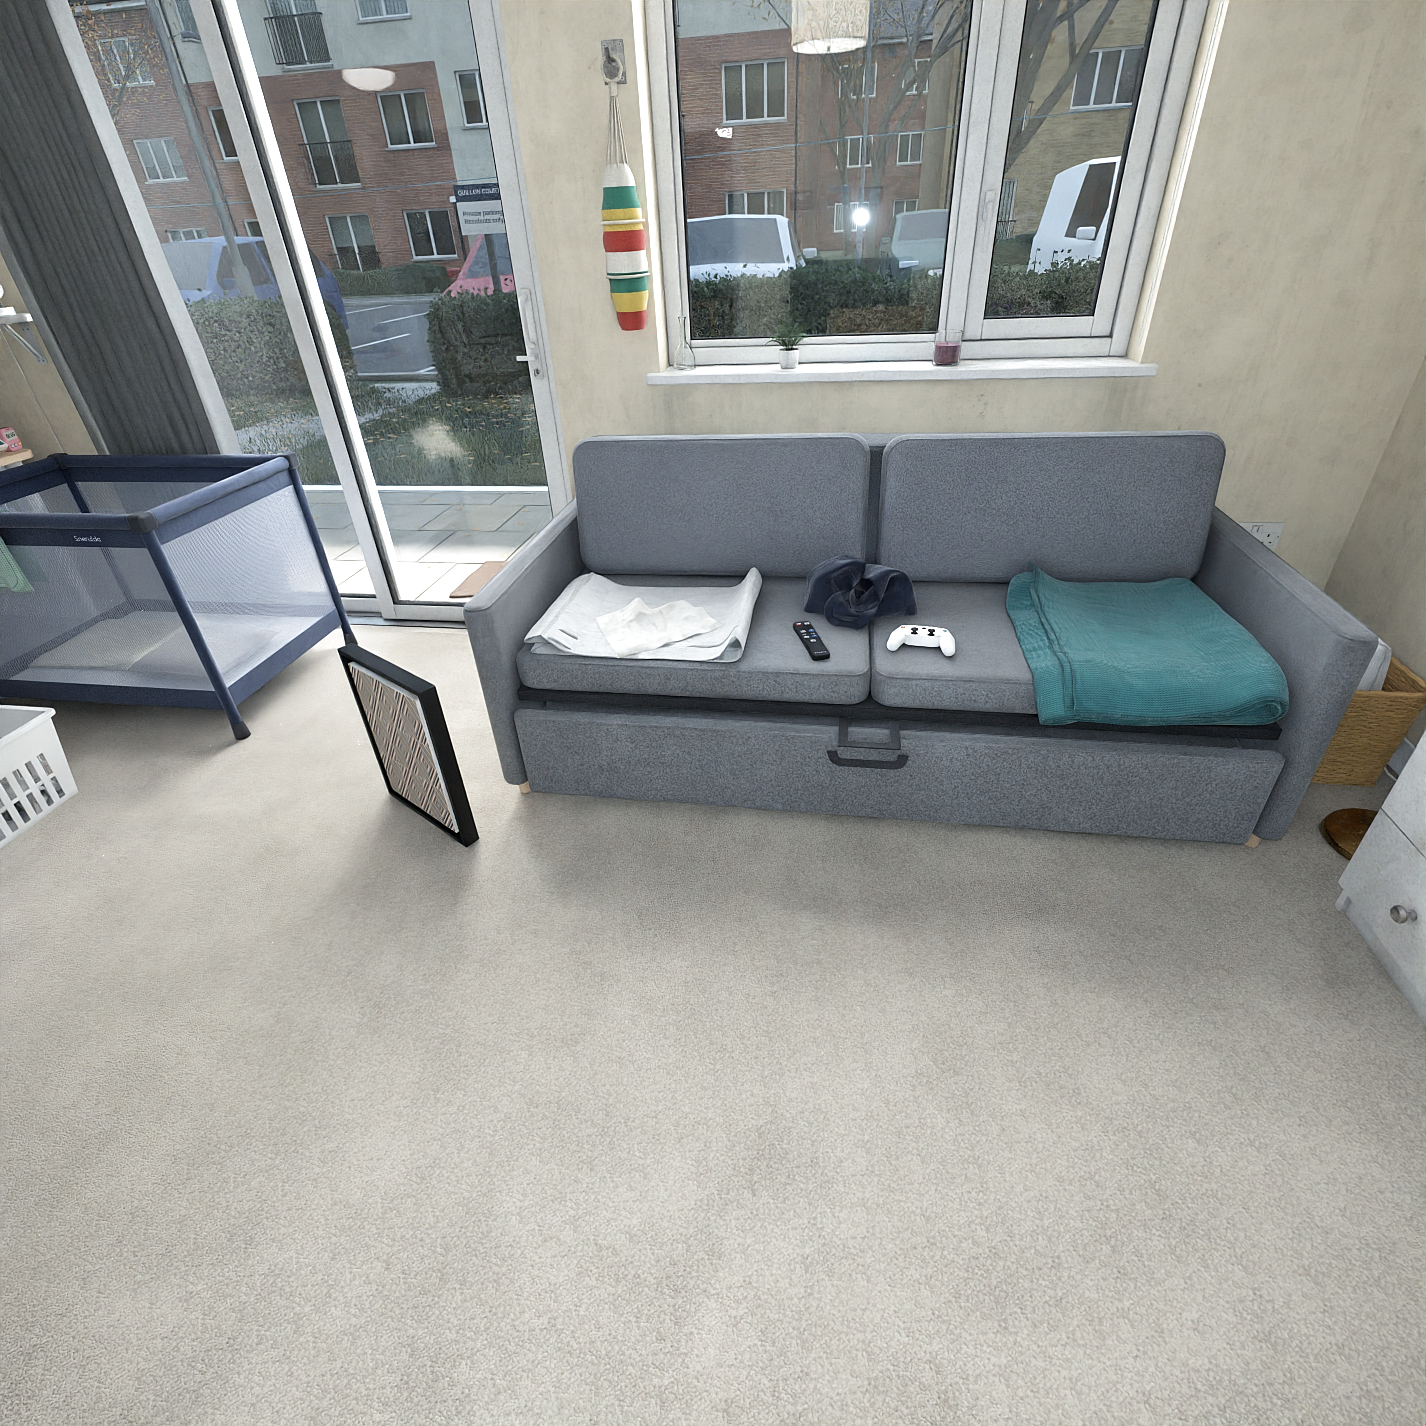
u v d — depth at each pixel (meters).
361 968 1.608
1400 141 1.770
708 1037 1.436
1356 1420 0.948
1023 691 1.682
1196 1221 1.141
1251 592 1.793
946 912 1.670
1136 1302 1.060
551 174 2.083
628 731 1.850
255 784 2.180
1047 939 1.596
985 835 1.872
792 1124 1.290
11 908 1.802
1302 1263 1.091
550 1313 1.078
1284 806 1.672
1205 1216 1.147
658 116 2.078
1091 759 1.680
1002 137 1.999
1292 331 2.004
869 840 1.874
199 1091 1.387
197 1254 1.161
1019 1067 1.359
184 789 2.174
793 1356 1.026
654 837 1.917
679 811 1.999
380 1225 1.185
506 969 1.590
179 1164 1.277
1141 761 1.662
